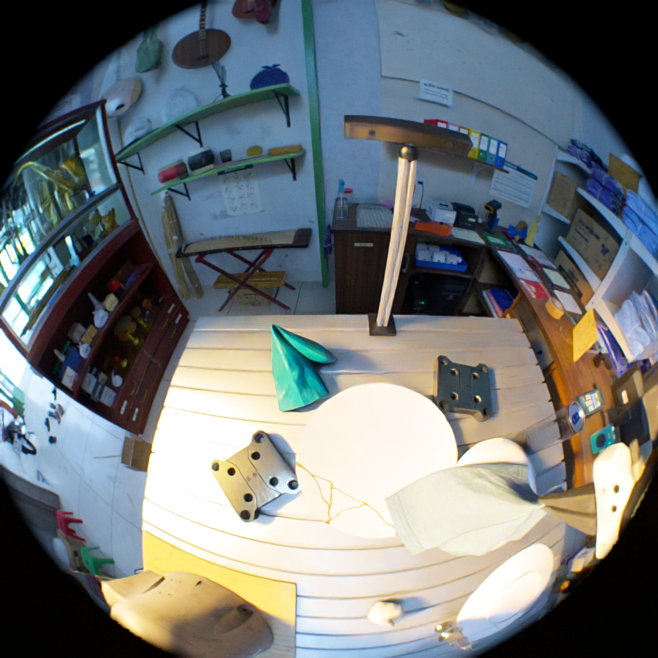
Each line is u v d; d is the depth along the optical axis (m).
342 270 1.275
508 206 1.108
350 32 0.324
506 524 0.128
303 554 0.225
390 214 1.116
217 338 0.496
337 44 0.421
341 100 0.778
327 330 0.501
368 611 0.140
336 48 0.451
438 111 0.725
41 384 1.234
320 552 0.228
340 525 0.242
